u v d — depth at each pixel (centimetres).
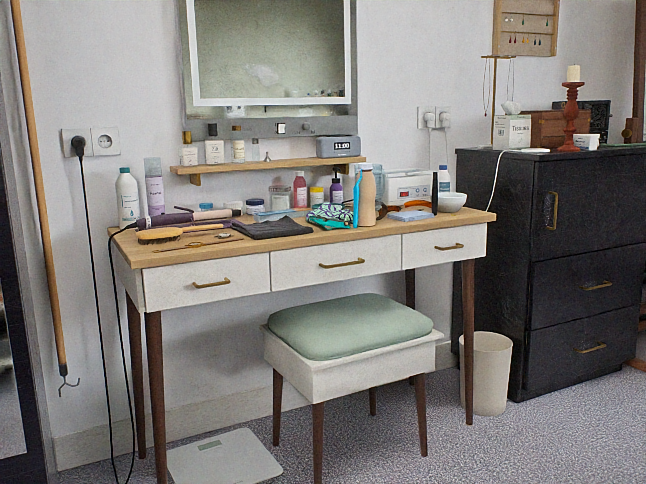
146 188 169.9
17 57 151.7
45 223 161.5
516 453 183.8
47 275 164.6
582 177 200.0
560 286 205.6
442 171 193.5
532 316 202.0
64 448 179.0
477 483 169.6
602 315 219.3
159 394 147.2
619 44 256.1
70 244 169.7
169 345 189.2
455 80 220.2
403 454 184.6
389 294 225.4
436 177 176.4
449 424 201.5
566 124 213.8
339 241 157.0
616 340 226.1
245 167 177.8
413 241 169.6
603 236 210.9
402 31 205.9
